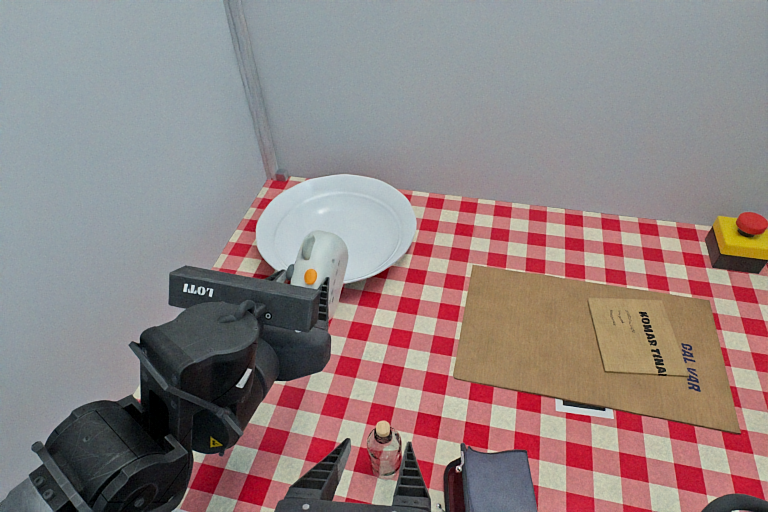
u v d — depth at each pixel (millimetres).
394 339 756
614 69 744
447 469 609
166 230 731
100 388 644
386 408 681
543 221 917
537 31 731
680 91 744
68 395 593
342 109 897
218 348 346
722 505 221
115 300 648
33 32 485
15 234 497
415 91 841
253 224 941
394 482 615
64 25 517
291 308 416
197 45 740
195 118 761
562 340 738
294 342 465
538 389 685
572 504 590
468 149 896
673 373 690
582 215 924
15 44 469
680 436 640
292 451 646
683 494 593
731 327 748
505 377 701
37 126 504
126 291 666
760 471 607
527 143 861
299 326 418
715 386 680
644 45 712
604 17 698
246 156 933
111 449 325
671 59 716
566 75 766
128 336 682
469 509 518
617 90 764
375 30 784
